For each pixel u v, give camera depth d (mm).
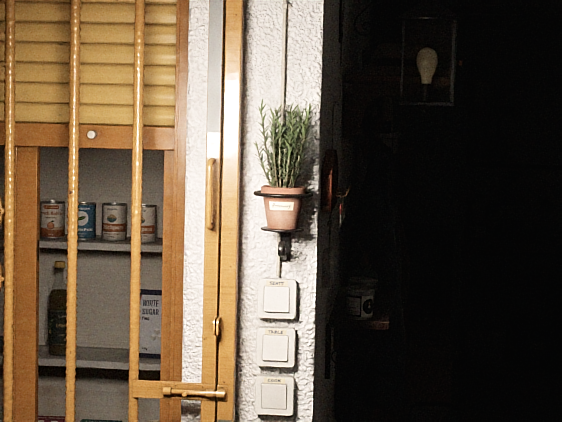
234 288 2532
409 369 4697
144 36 2523
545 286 8565
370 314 2982
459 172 6391
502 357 8202
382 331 3541
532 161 8506
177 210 2701
